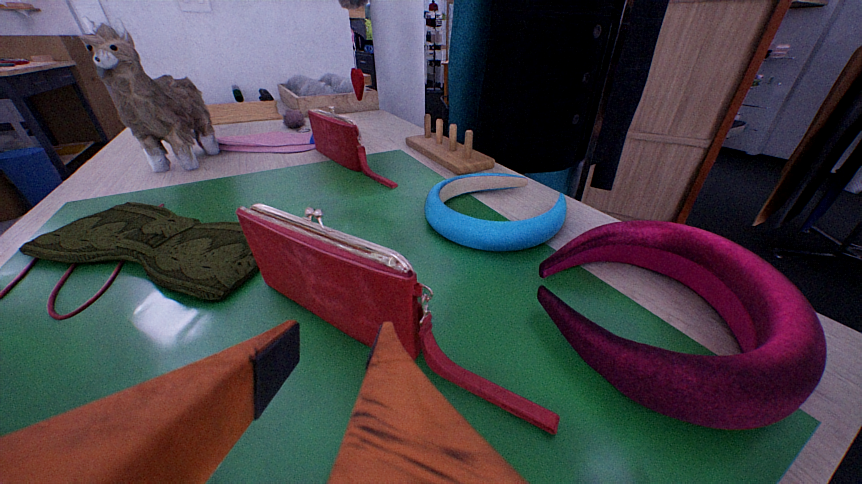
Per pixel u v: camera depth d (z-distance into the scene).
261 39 1.016
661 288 0.258
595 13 0.593
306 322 0.226
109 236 0.296
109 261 0.288
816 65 2.959
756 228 2.084
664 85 1.505
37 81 2.352
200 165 0.508
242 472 0.148
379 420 0.065
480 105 0.579
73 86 2.916
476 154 0.510
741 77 1.363
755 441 0.159
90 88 3.093
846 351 0.206
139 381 0.187
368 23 9.534
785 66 3.037
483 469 0.053
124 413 0.064
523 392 0.181
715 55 1.373
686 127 1.533
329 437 0.161
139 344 0.210
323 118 0.491
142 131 0.436
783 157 3.301
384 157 0.540
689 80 1.452
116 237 0.295
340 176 0.466
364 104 0.878
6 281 0.264
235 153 0.561
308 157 0.543
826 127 1.602
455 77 0.640
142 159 0.533
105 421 0.062
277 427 0.165
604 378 0.189
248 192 0.417
